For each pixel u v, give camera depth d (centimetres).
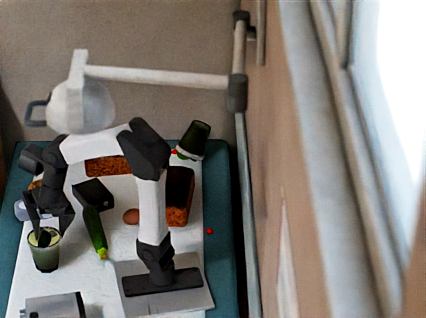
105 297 249.9
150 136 231.2
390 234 96.4
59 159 239.6
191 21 293.5
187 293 249.9
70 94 165.8
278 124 166.1
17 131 313.9
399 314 68.0
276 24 167.2
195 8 291.1
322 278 110.1
